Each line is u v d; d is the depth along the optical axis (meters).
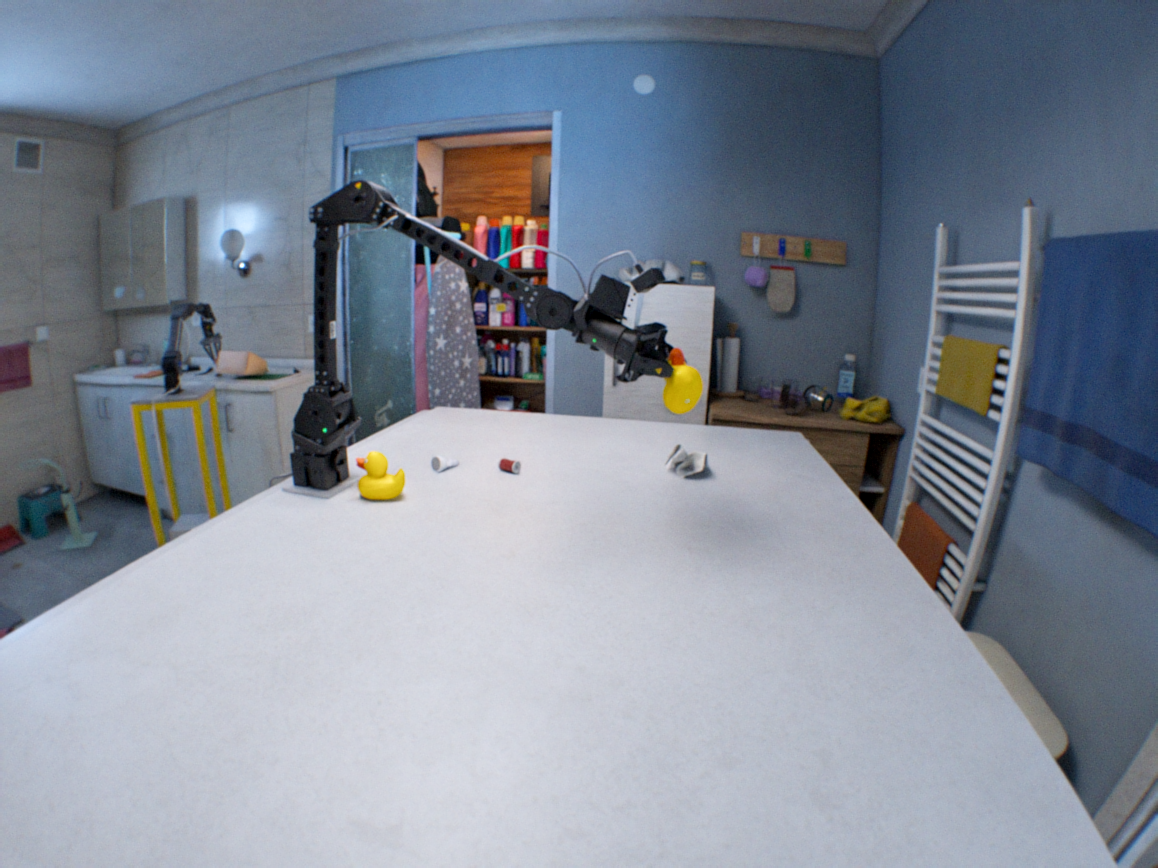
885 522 1.827
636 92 2.041
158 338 2.867
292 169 2.420
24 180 1.999
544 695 0.488
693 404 0.825
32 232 2.147
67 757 0.299
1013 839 0.263
